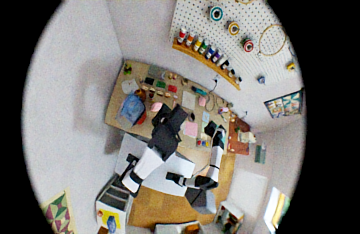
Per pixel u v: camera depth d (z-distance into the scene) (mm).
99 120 570
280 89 270
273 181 586
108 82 581
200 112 765
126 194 832
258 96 526
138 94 555
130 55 650
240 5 108
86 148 431
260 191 827
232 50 324
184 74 761
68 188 223
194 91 780
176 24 323
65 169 227
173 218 1384
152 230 1246
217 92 827
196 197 940
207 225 1459
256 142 1328
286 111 336
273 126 769
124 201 684
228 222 1185
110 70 555
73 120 293
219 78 621
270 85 312
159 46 527
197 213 1498
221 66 433
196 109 760
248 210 896
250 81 428
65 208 158
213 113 800
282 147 543
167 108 354
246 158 1534
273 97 388
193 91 777
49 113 138
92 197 465
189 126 721
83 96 343
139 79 686
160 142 198
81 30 170
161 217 1343
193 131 723
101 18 239
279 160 567
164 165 708
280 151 583
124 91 614
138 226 1207
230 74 435
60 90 178
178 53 551
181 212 1437
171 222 1359
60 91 179
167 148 199
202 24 278
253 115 866
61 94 188
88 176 444
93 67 359
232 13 158
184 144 697
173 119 242
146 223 1257
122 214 524
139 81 684
